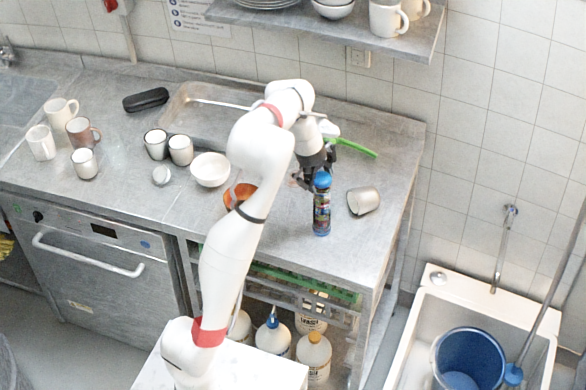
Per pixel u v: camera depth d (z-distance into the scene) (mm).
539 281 1966
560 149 1530
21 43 2516
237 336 2346
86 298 2572
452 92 1643
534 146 1589
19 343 2957
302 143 1431
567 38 1253
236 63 2051
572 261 1799
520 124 1567
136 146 2114
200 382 1416
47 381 2816
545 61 1354
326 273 1683
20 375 2653
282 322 2512
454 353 2215
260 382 1596
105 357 2800
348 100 1911
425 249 2220
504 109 1567
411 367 2360
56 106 2238
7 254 2970
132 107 2184
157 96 2168
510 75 1467
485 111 1617
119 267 2174
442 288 2170
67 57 2415
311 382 2308
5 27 2479
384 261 1663
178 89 2116
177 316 2307
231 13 1600
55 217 2207
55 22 2323
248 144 1097
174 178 1995
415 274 2354
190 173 1989
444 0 1415
